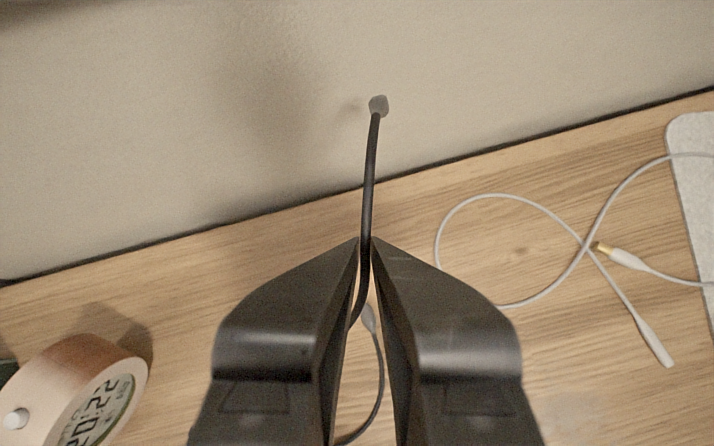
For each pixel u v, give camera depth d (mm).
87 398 265
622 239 326
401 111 277
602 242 320
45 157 219
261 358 70
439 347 69
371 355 318
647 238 325
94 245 367
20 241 316
